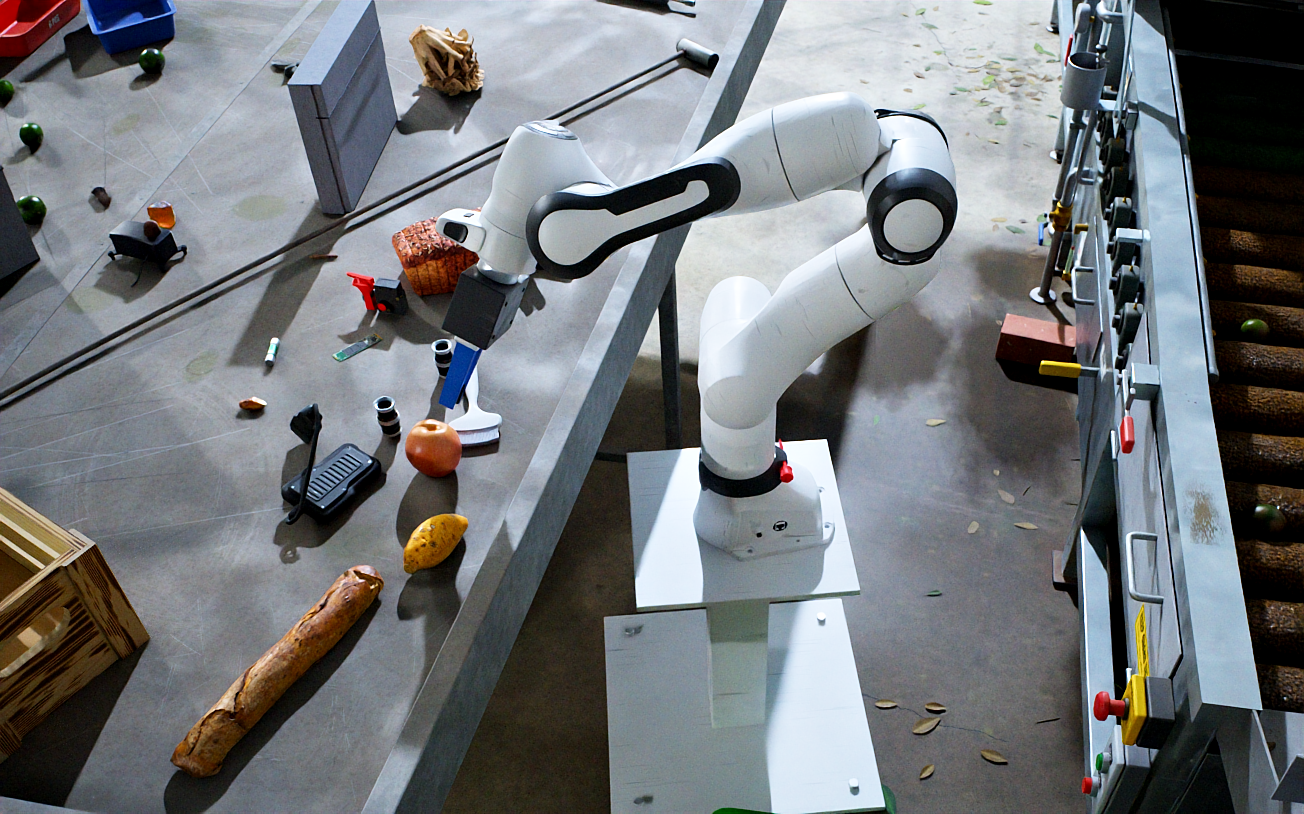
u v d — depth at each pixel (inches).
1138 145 89.69
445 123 92.72
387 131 90.83
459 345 62.95
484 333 61.21
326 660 59.39
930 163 54.63
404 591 62.28
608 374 71.99
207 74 98.22
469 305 60.64
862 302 59.88
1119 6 107.56
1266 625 67.93
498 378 73.31
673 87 96.47
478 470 68.11
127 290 78.96
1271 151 102.67
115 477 67.65
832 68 156.32
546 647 94.99
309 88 77.55
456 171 88.30
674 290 86.06
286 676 57.43
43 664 55.57
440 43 92.79
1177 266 79.71
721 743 88.59
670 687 91.88
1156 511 69.68
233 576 62.92
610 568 100.42
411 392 72.42
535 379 73.27
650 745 88.48
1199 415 71.13
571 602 98.00
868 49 159.74
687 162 54.80
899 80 154.32
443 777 55.85
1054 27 163.32
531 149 57.23
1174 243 81.18
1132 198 101.39
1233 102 109.11
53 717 57.17
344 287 79.13
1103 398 92.01
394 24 103.65
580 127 92.41
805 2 168.78
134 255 80.49
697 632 95.37
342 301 78.16
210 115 93.69
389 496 66.74
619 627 95.69
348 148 83.17
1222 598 61.38
